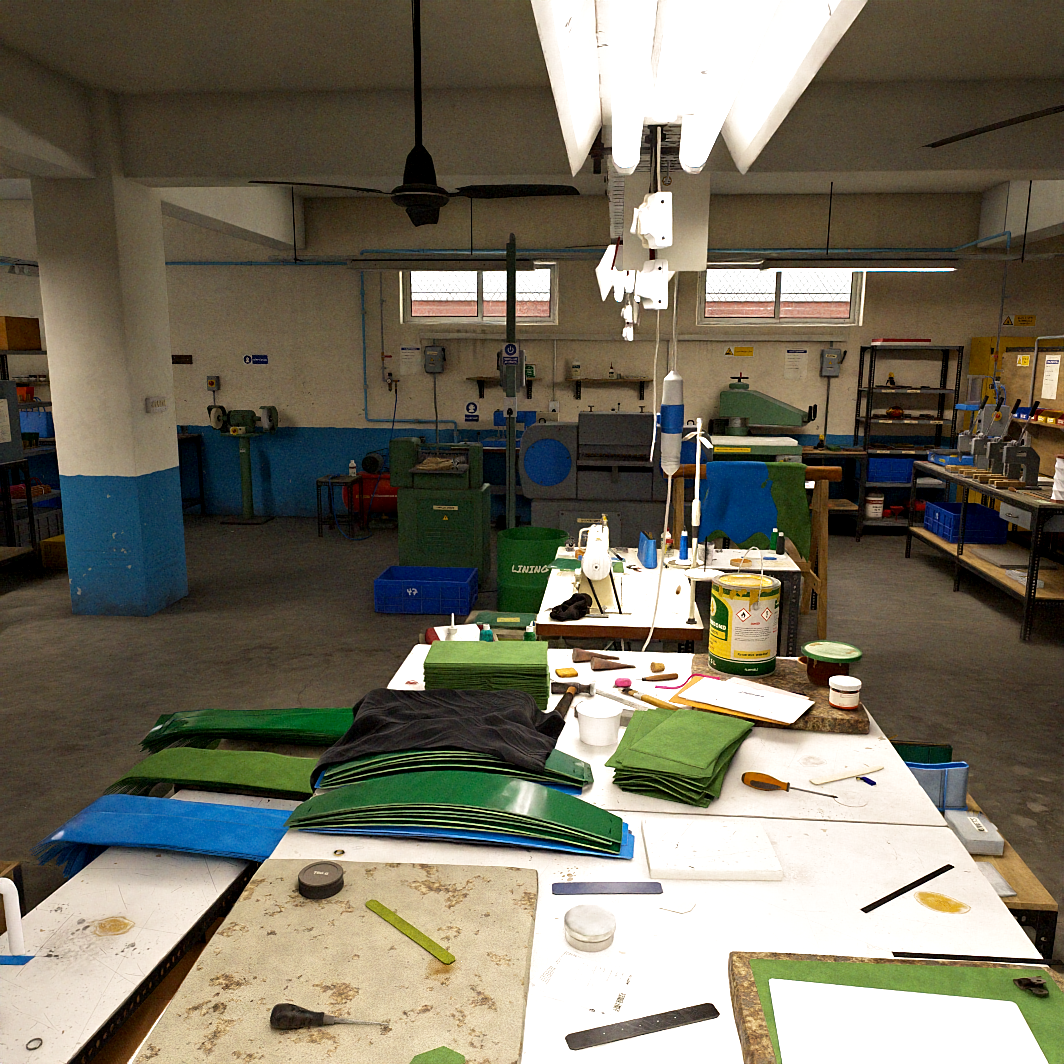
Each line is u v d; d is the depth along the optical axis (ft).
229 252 28.216
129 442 17.632
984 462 21.205
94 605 18.367
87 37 13.719
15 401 20.858
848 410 27.540
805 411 27.655
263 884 4.720
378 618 18.324
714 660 7.801
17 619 18.073
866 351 27.161
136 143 16.910
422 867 4.887
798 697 7.168
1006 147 15.660
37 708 13.579
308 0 12.216
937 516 22.938
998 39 13.514
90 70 15.328
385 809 5.190
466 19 12.866
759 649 7.612
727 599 7.597
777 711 6.858
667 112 2.775
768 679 7.632
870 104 15.712
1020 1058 3.486
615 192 4.874
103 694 14.153
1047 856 9.746
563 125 2.584
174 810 7.049
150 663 15.577
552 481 19.774
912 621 18.391
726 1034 3.789
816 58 2.011
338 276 28.072
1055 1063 3.468
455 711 6.561
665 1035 3.781
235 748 8.737
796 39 2.059
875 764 6.312
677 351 27.634
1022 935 4.453
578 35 2.135
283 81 15.868
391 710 6.554
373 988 3.953
